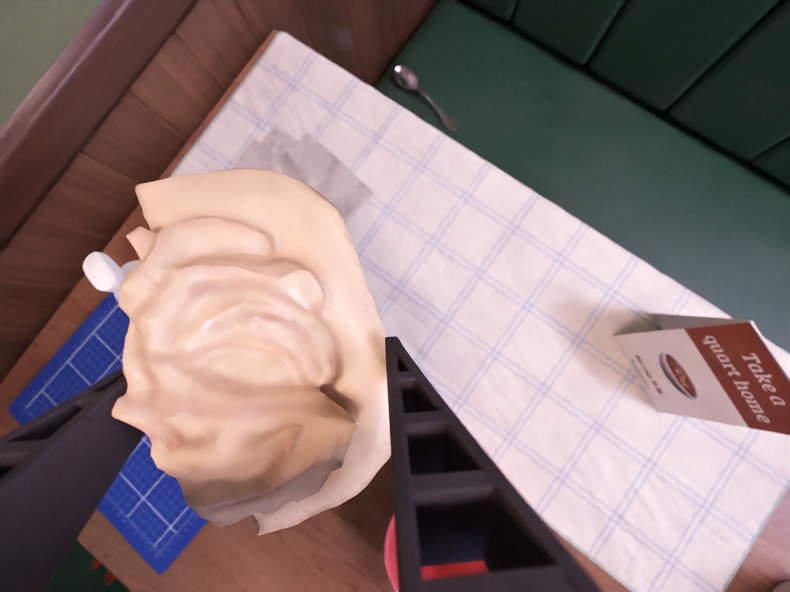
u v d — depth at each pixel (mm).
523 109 732
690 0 540
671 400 366
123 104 400
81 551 704
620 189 702
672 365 343
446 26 766
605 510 388
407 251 433
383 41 746
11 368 479
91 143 396
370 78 788
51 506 66
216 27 435
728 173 693
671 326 378
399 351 98
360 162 448
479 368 413
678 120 694
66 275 465
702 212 686
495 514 59
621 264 411
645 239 689
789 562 371
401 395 80
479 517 61
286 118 461
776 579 371
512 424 404
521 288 418
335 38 621
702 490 383
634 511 386
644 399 397
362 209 442
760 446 384
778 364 253
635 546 382
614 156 709
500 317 417
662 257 683
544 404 403
